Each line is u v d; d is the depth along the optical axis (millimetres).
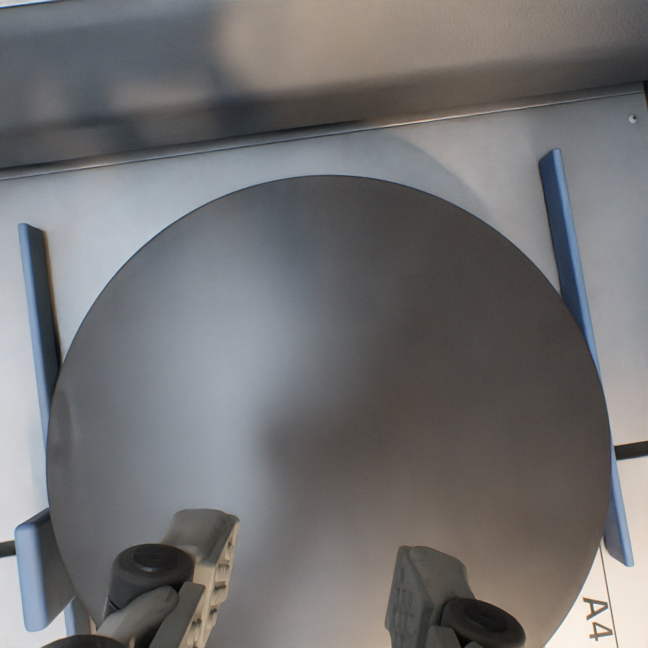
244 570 191
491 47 202
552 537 194
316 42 194
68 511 191
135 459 192
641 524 239
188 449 193
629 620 236
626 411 242
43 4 179
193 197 243
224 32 188
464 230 200
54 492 191
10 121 199
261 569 191
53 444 192
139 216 242
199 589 84
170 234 197
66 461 192
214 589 95
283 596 191
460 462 195
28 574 193
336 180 200
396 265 198
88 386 193
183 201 243
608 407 242
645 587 237
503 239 200
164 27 185
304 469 193
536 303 199
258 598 190
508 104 249
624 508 224
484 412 196
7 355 237
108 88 195
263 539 192
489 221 246
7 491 234
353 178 200
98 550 190
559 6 196
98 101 198
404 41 197
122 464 192
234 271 197
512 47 203
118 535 191
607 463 196
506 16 196
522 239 245
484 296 198
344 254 198
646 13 201
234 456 193
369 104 222
